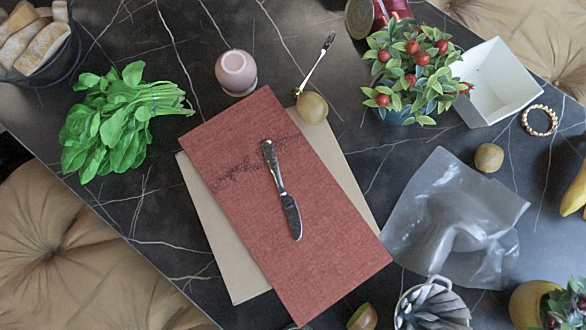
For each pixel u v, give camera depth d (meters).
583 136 0.810
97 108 0.808
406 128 0.826
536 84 0.749
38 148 0.831
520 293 0.690
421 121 0.676
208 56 0.872
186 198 0.801
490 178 0.799
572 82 1.169
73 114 0.785
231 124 0.710
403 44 0.654
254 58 0.869
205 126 0.708
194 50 0.876
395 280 0.758
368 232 0.667
